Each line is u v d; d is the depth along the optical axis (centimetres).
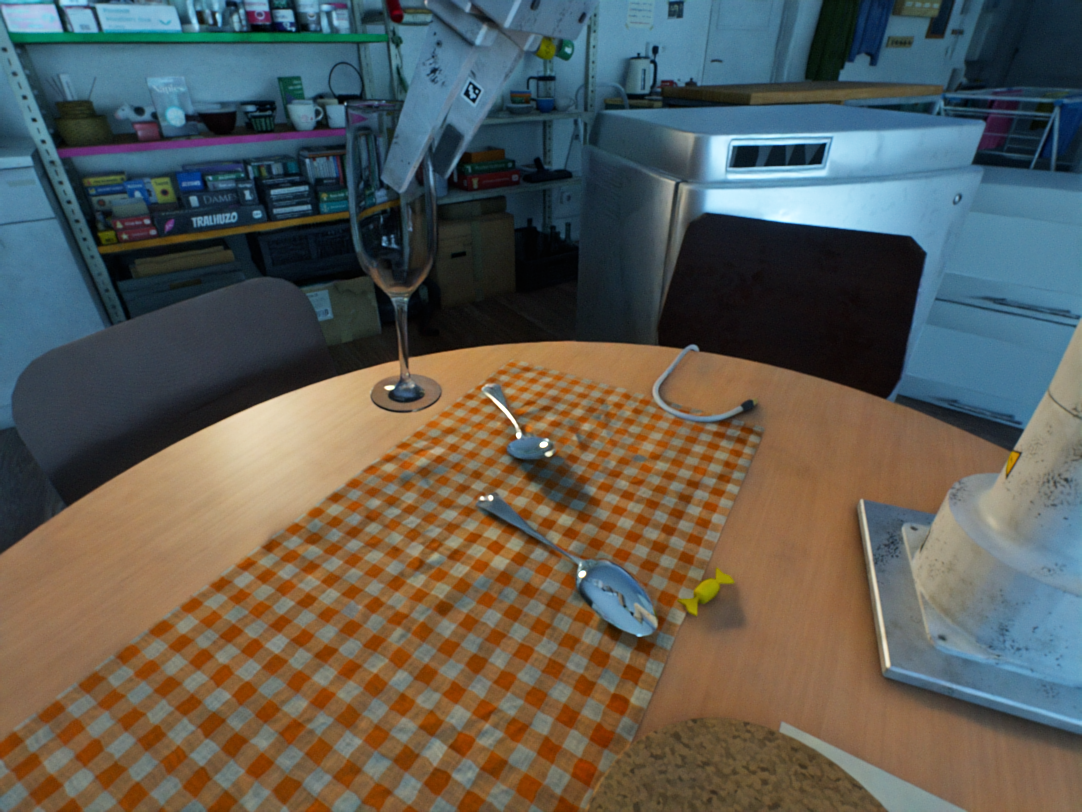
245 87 248.1
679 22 355.8
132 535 50.6
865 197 114.8
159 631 42.0
